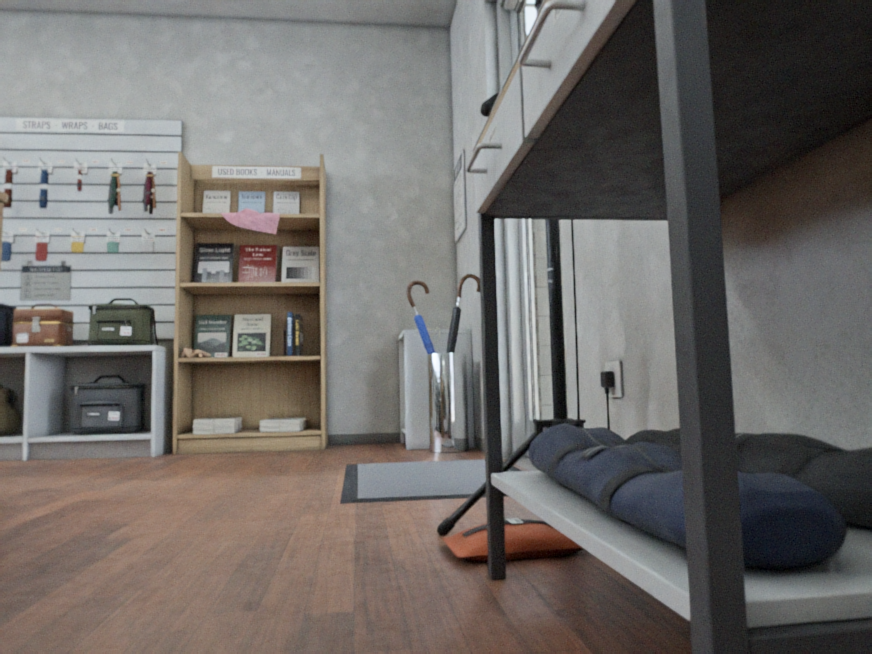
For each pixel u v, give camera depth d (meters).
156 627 0.836
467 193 3.468
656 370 1.294
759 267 0.957
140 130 3.700
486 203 1.014
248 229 3.716
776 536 0.445
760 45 0.547
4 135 3.605
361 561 1.145
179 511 1.675
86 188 3.631
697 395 0.393
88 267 3.590
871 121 0.742
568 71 0.595
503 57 2.891
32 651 0.761
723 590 0.382
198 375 3.617
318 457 2.995
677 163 0.413
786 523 0.446
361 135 3.880
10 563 1.172
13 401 3.304
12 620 0.869
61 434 3.383
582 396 1.725
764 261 0.945
